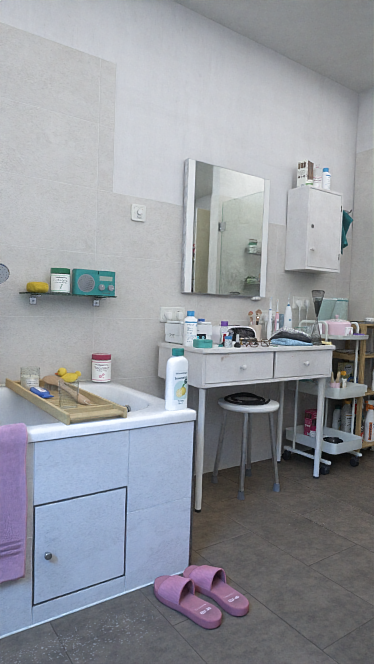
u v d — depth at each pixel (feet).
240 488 7.289
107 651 3.949
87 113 6.701
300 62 9.145
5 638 4.055
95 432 4.441
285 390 9.527
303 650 4.037
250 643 4.105
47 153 6.408
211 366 6.599
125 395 6.166
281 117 8.998
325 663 3.891
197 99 7.833
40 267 6.460
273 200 9.018
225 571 5.245
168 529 5.043
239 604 4.518
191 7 7.581
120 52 6.967
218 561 5.451
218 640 4.131
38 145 6.330
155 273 7.545
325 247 9.125
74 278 6.457
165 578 4.926
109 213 7.007
